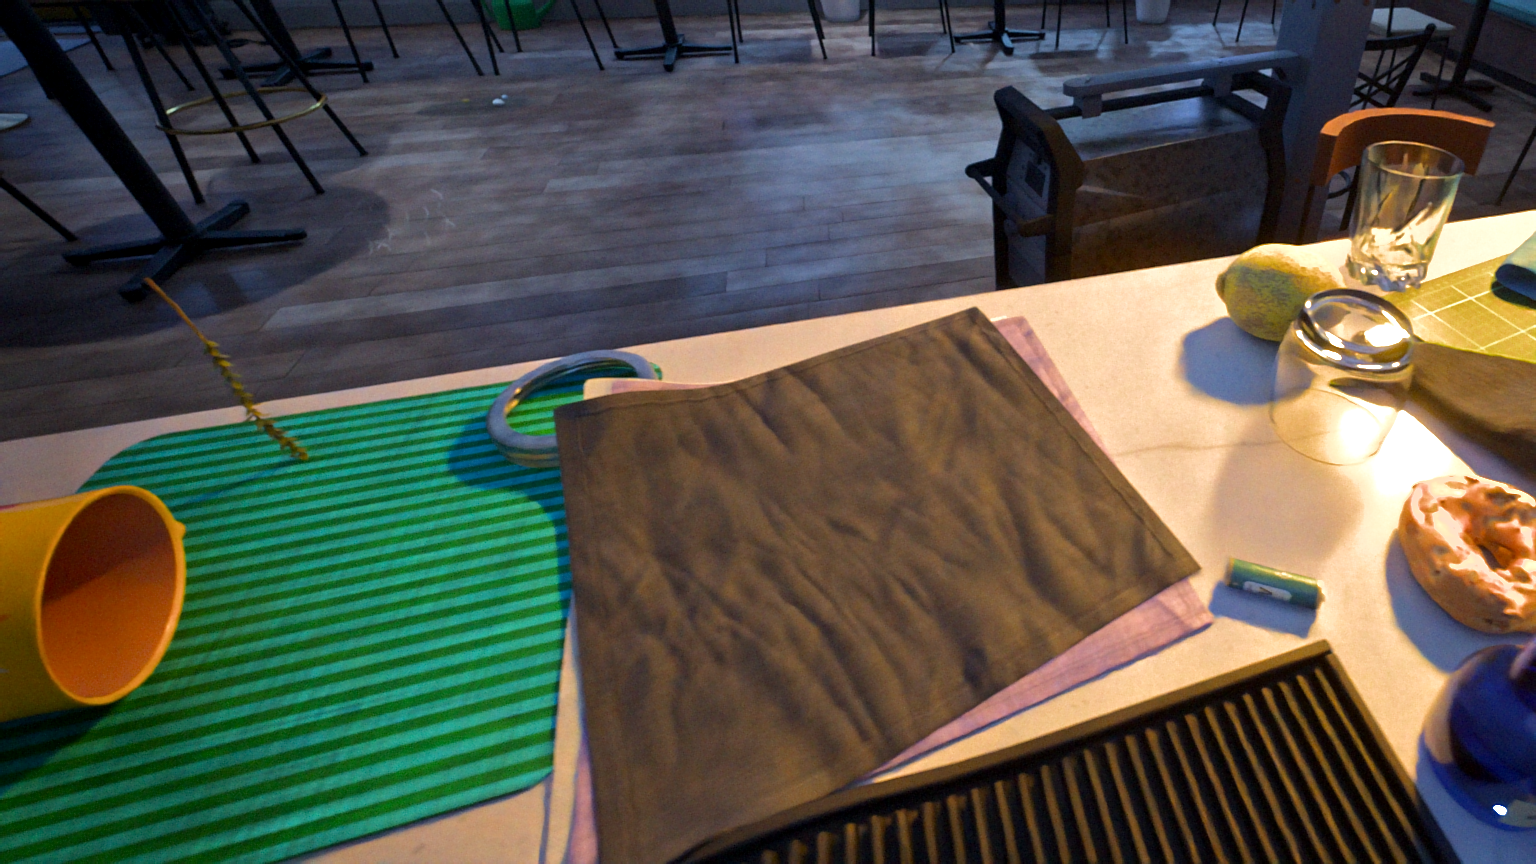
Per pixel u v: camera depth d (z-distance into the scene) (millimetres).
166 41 3976
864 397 486
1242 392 514
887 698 329
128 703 313
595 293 2329
